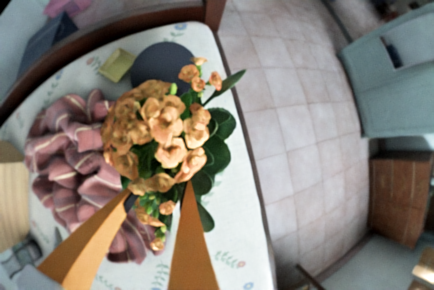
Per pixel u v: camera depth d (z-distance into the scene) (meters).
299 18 0.943
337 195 1.089
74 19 0.532
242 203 0.373
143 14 0.259
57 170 0.187
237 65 0.864
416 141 0.710
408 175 0.685
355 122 1.105
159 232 0.108
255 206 0.393
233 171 0.362
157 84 0.064
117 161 0.061
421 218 0.521
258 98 0.902
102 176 0.224
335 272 1.065
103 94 0.268
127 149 0.058
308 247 1.063
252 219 0.388
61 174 0.194
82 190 0.201
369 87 0.831
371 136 0.982
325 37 1.010
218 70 0.347
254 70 0.887
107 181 0.240
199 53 0.328
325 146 1.028
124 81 0.297
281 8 0.903
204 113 0.081
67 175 0.206
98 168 0.229
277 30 0.904
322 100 1.006
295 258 1.044
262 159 0.928
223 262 0.383
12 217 0.150
